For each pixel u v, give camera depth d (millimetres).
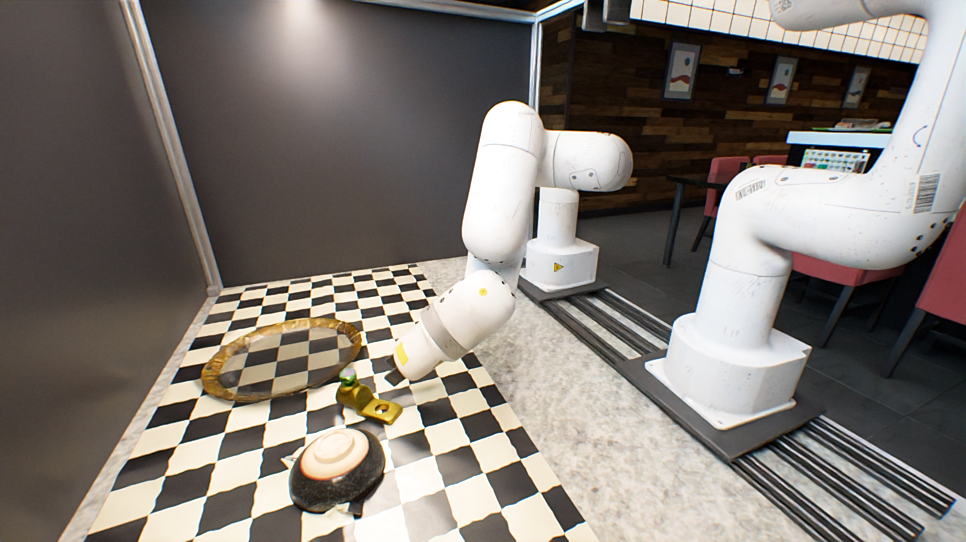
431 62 819
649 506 362
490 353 597
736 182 400
